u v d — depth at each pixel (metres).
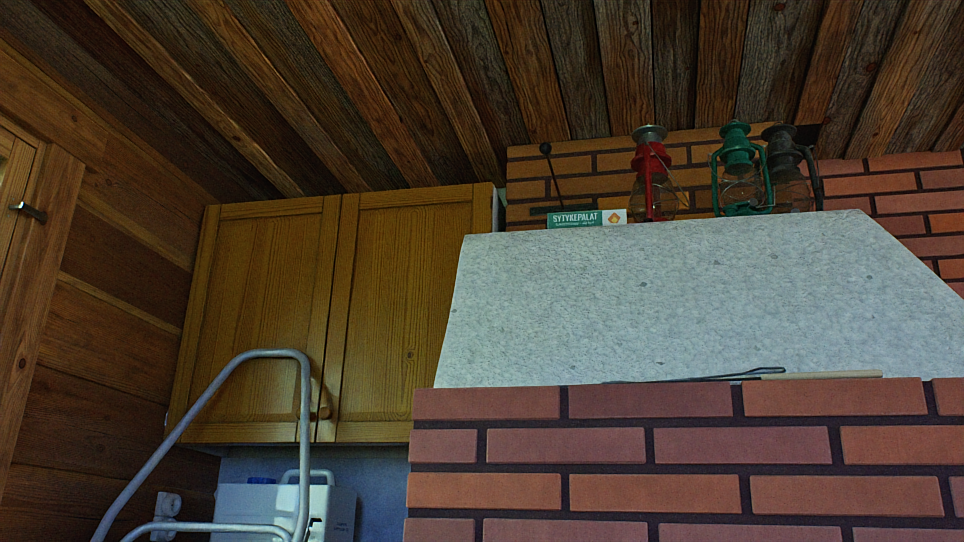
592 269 1.552
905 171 2.344
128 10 1.853
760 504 1.145
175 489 2.291
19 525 1.725
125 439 2.081
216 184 2.586
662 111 2.187
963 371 1.230
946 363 1.246
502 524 1.222
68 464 1.879
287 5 1.807
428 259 2.229
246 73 2.070
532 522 1.212
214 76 2.098
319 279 2.287
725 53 1.921
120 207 2.112
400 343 2.152
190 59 2.029
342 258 2.295
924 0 1.722
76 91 1.978
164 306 2.276
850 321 1.340
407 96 2.158
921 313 1.322
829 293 1.388
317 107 2.226
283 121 2.304
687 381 1.257
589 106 2.175
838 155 2.384
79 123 1.944
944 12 1.756
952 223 2.247
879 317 1.333
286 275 2.324
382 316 2.196
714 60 1.949
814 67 1.963
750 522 1.144
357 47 1.964
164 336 2.270
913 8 1.747
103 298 2.037
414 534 1.249
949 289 1.345
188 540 2.327
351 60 1.999
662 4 1.772
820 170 2.402
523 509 1.225
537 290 1.544
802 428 1.170
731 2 1.748
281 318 2.273
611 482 1.208
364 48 1.961
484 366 1.435
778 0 1.747
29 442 1.765
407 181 2.627
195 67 2.062
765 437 1.178
